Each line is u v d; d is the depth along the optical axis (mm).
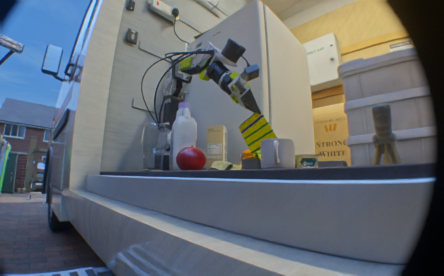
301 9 2054
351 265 138
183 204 318
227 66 1009
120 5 986
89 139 848
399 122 416
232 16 1025
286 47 1060
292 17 2152
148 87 1153
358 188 153
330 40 1701
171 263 227
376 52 1545
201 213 285
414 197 122
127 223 323
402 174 167
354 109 496
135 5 1134
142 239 281
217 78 623
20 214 2216
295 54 1138
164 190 364
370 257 138
